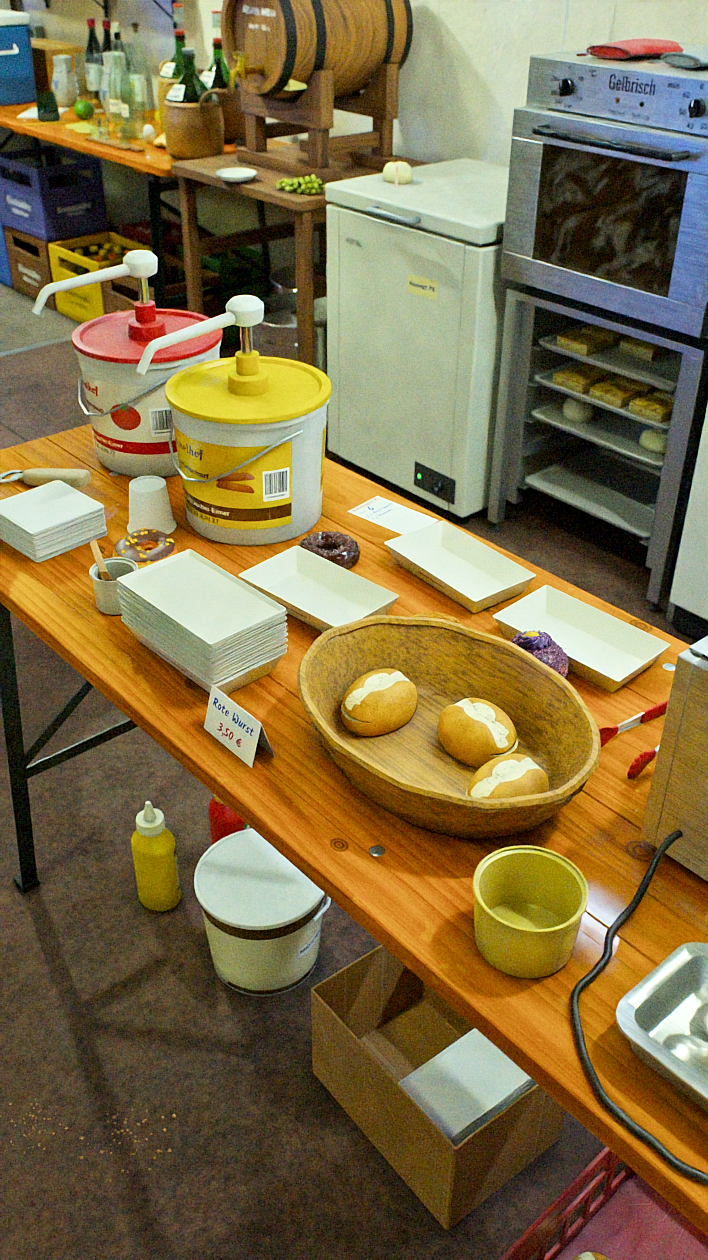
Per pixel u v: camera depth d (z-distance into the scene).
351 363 3.350
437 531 1.605
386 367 3.236
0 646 1.785
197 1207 1.587
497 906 1.041
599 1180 1.514
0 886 2.088
